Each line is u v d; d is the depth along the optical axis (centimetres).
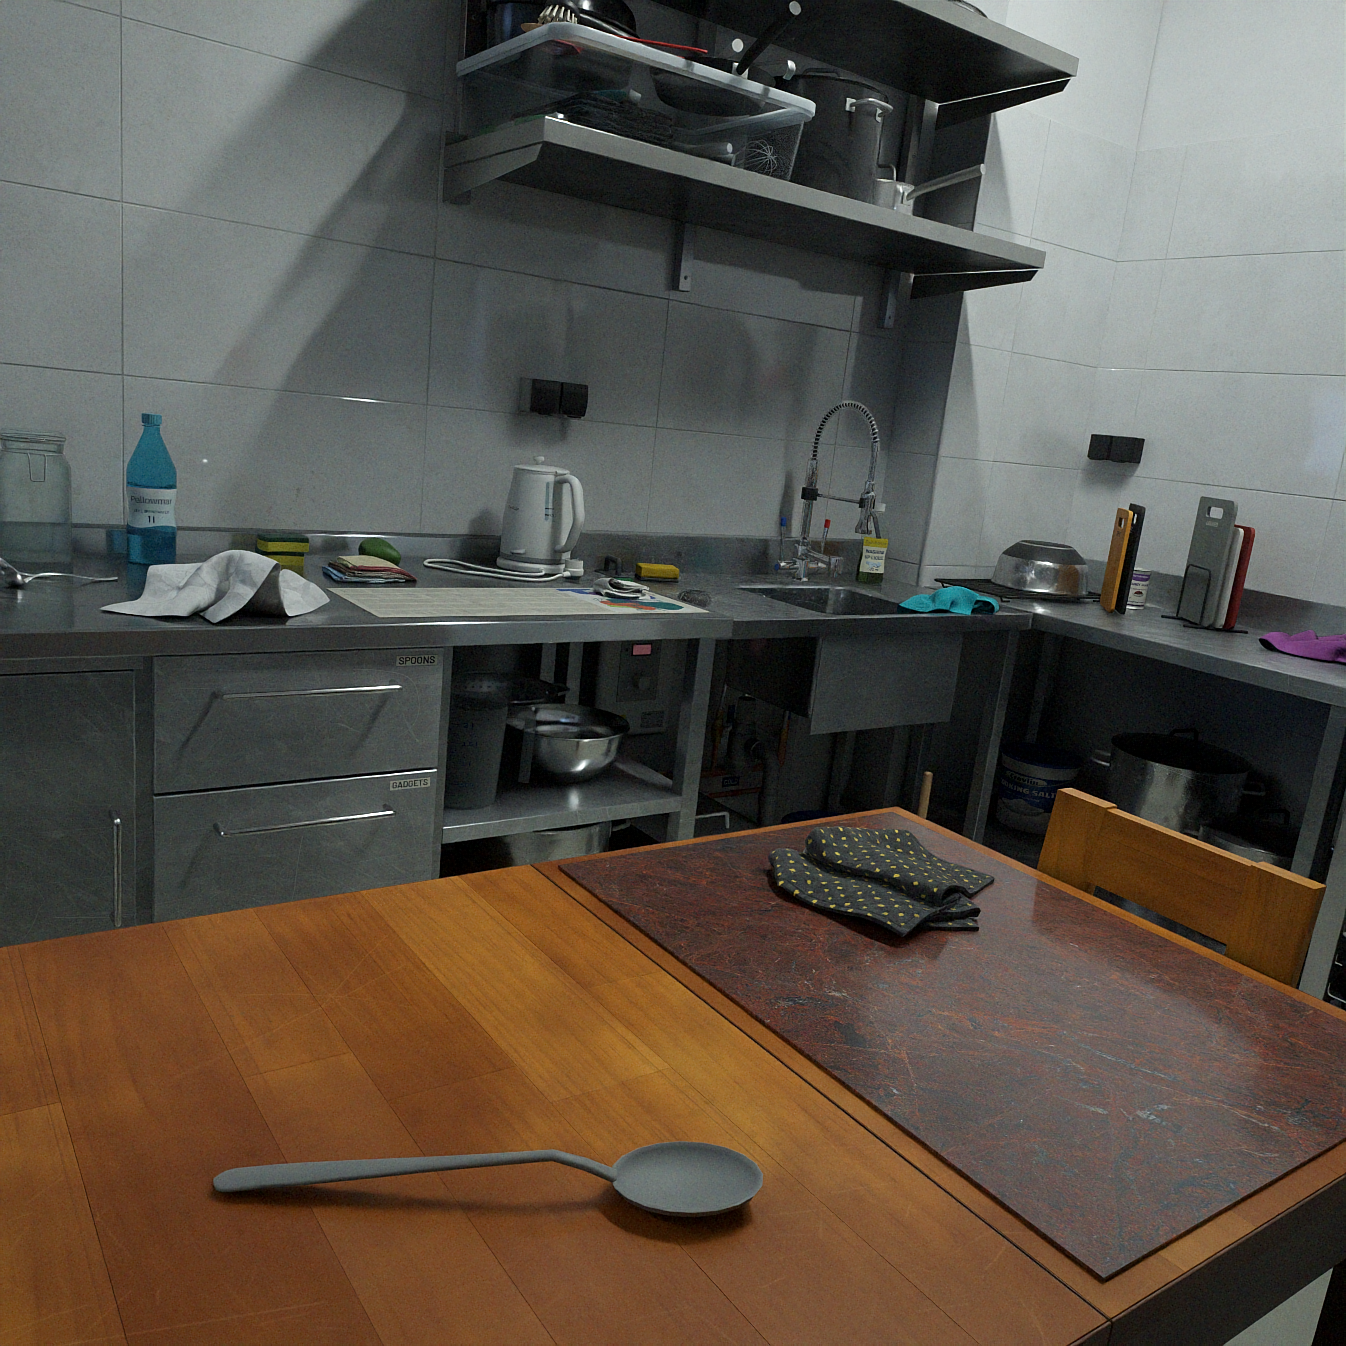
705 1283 64.0
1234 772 283.3
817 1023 92.7
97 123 199.4
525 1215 67.9
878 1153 77.3
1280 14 293.6
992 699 292.0
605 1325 60.4
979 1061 89.6
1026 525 340.6
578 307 260.5
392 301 236.2
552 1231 66.8
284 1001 88.2
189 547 222.1
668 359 277.6
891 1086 84.8
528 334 255.2
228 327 219.6
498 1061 83.3
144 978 89.4
